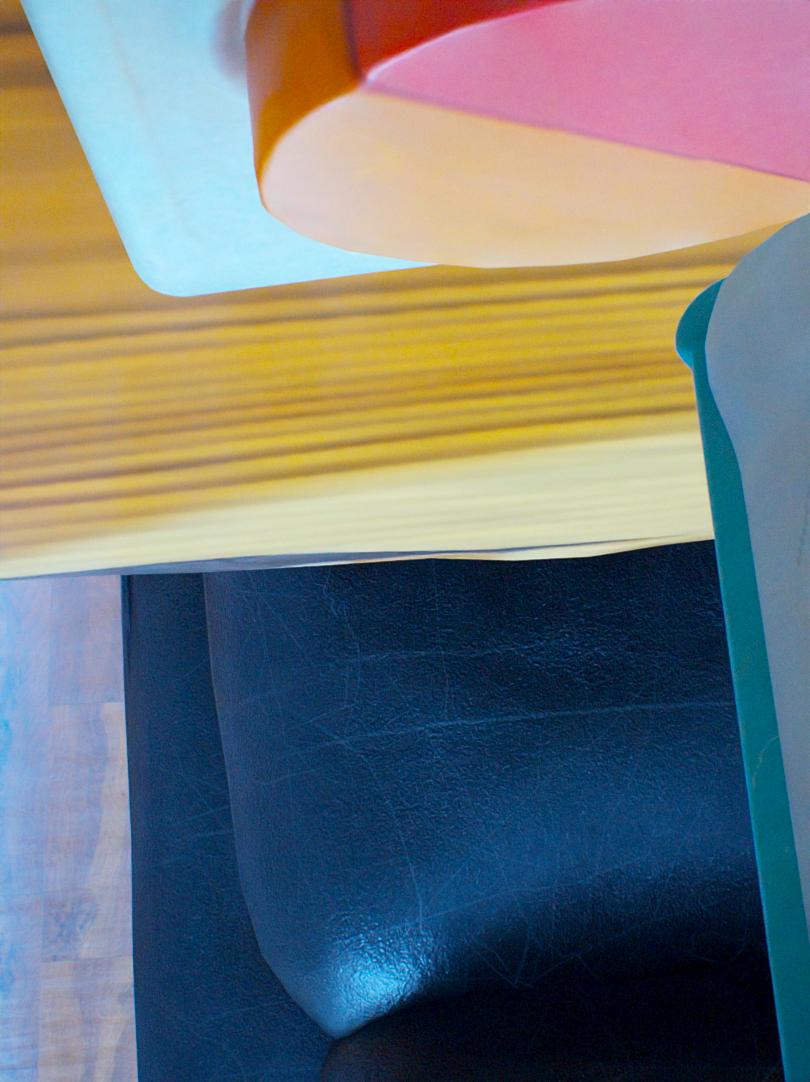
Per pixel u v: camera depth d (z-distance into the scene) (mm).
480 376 395
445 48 247
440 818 586
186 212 297
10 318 364
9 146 322
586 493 442
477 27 245
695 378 120
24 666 3078
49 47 270
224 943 650
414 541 454
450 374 394
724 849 592
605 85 254
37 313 363
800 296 116
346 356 385
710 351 119
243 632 611
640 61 251
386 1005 596
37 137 321
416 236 274
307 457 417
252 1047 646
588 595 592
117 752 3411
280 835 601
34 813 3626
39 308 362
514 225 274
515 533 455
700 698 592
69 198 335
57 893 4025
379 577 595
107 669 3115
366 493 433
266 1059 644
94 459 410
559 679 589
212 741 656
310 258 307
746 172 269
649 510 451
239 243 303
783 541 108
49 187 332
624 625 592
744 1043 584
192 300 364
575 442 421
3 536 435
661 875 591
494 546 460
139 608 673
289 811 600
